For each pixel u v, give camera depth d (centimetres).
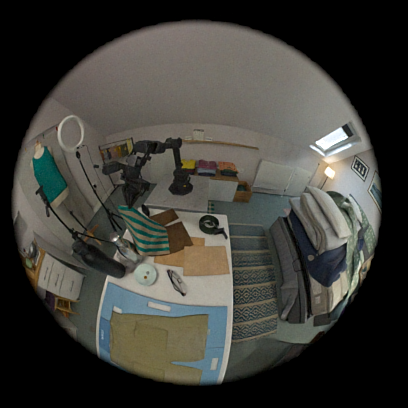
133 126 136.4
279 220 121.4
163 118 126.6
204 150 169.2
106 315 18.9
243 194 175.4
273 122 102.4
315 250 55.4
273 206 181.6
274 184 188.2
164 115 120.1
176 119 130.3
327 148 96.0
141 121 127.4
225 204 182.2
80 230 110.5
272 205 183.7
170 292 35.2
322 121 49.3
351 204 46.3
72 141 76.2
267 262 106.1
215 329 22.5
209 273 41.8
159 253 47.7
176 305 30.6
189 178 102.8
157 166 194.4
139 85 61.2
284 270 88.2
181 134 152.4
